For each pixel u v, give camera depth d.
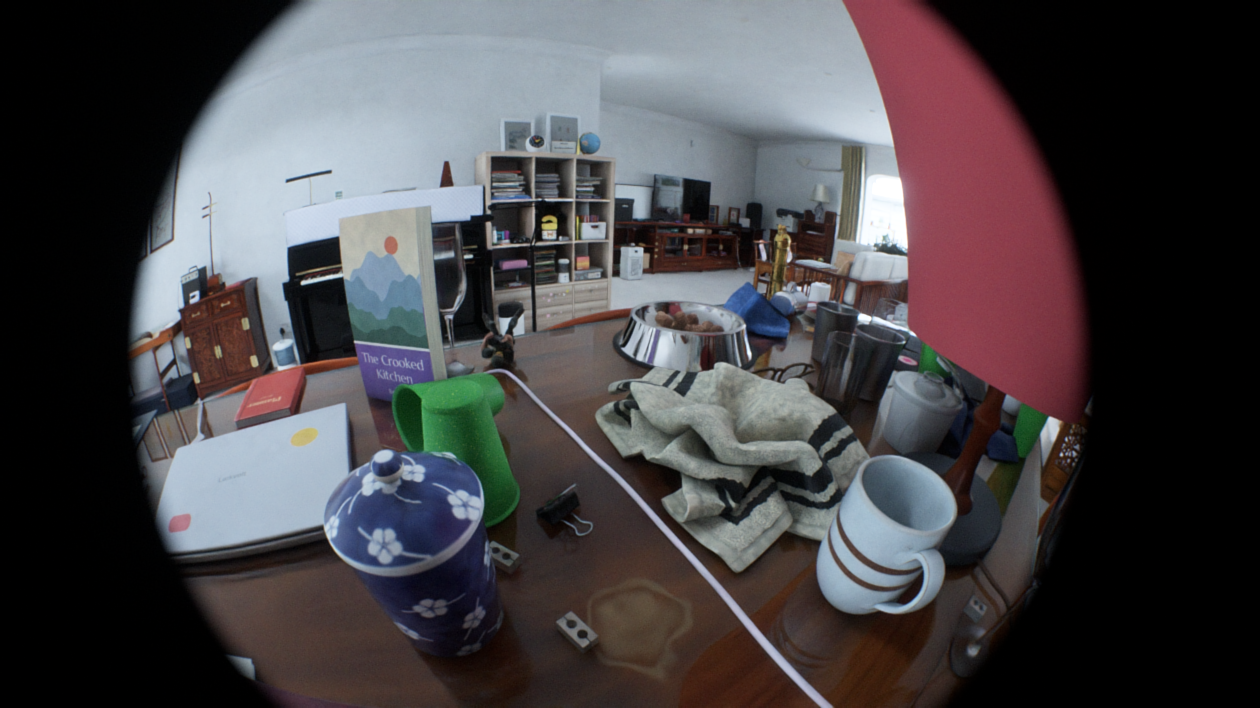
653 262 5.762
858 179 4.836
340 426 0.360
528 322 3.120
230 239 1.781
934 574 0.130
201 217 1.489
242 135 1.470
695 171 6.032
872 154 4.624
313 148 1.964
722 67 2.918
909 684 0.125
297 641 0.146
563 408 0.476
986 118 0.094
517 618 0.216
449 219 2.477
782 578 0.245
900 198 7.330
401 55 2.004
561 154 2.710
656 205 5.589
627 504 0.326
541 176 2.774
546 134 2.918
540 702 0.160
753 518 0.281
